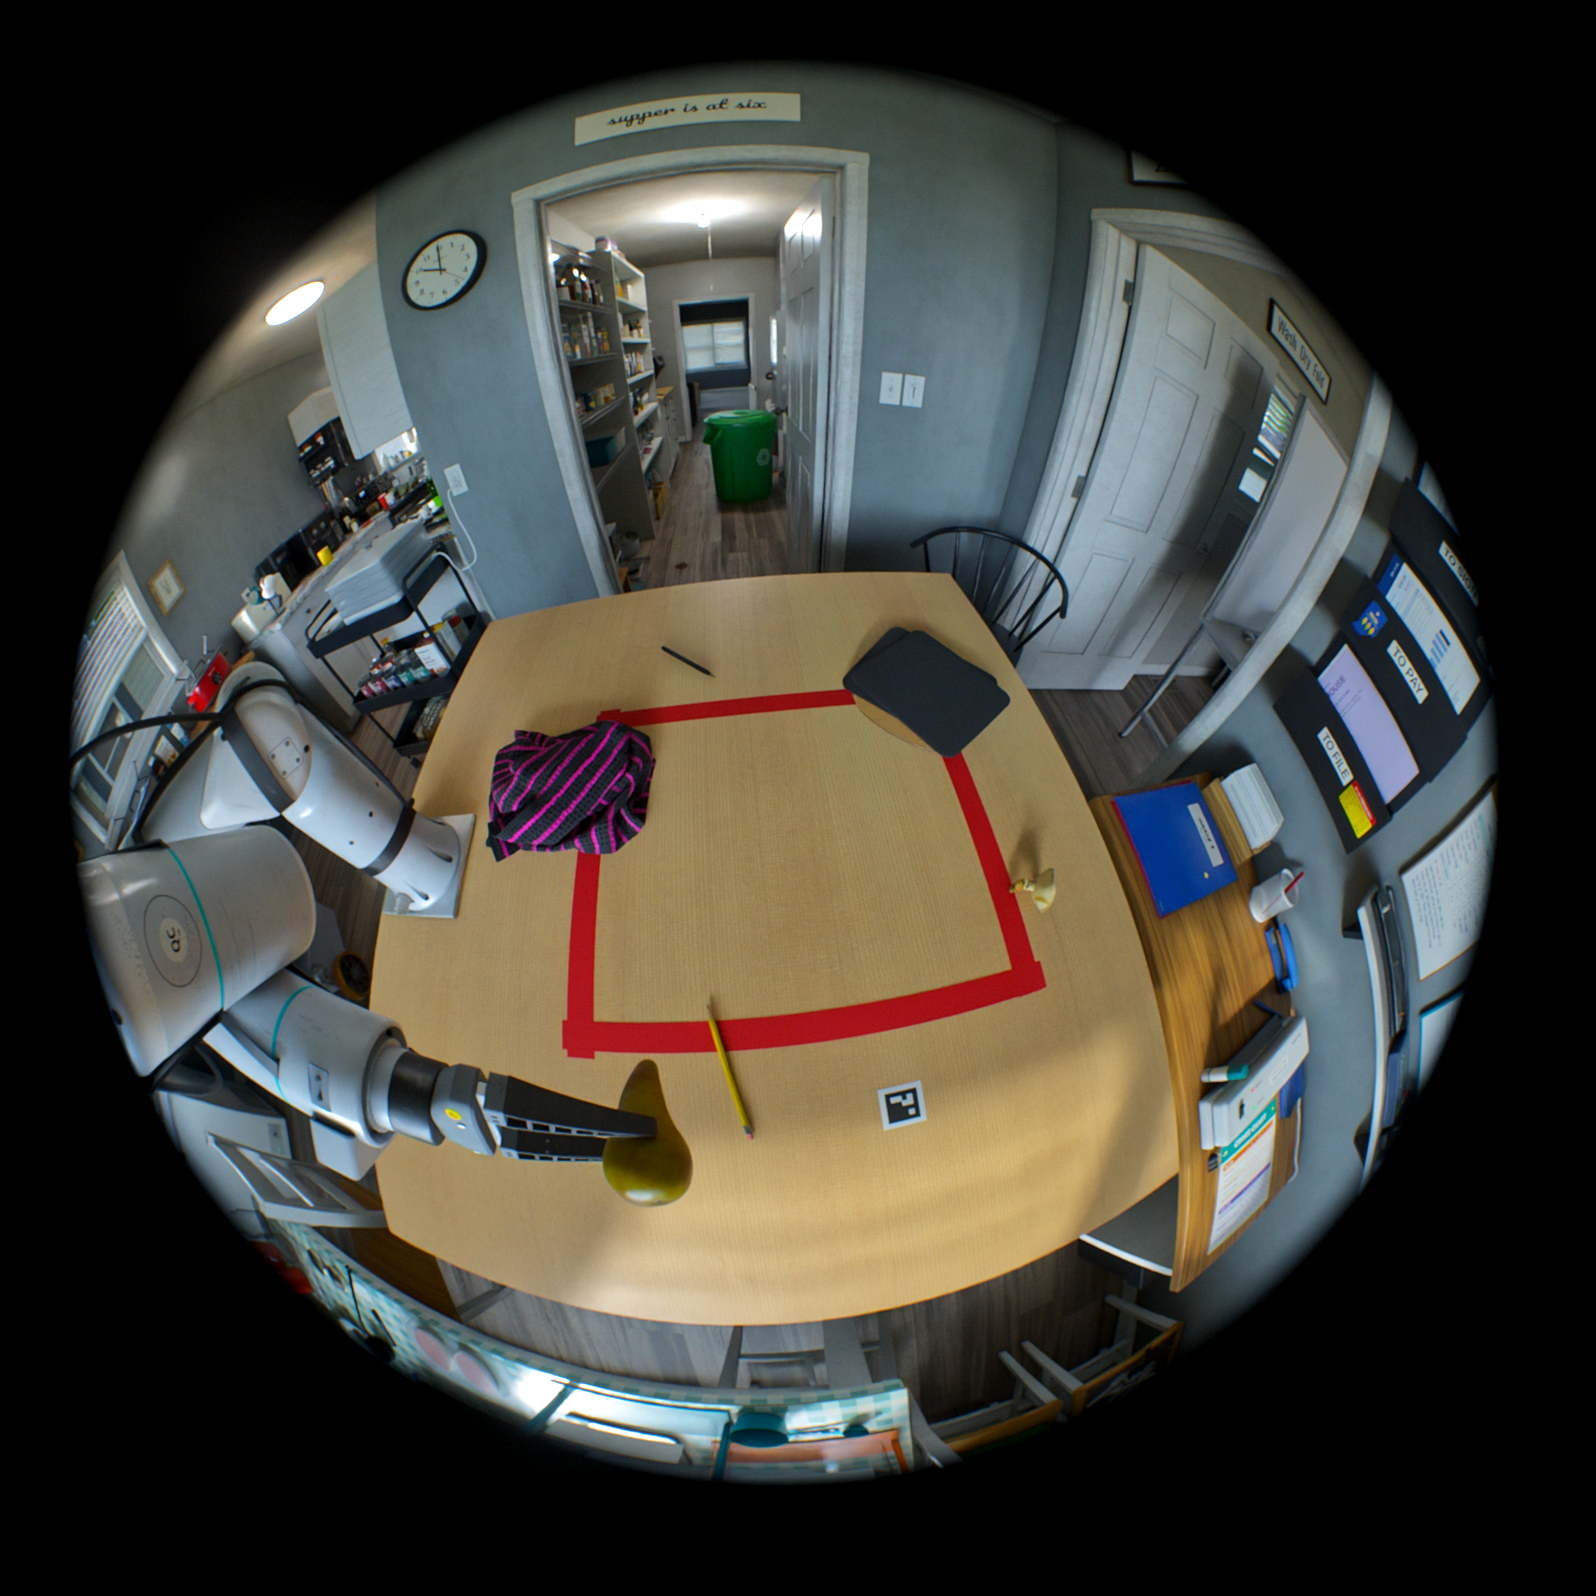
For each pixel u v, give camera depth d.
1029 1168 0.306
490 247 0.330
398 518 1.862
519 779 0.542
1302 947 0.374
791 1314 0.209
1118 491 0.983
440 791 0.608
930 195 0.357
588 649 0.798
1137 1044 0.373
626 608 0.875
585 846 0.543
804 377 1.215
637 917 0.504
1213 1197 0.188
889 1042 0.419
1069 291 0.518
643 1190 0.165
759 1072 0.402
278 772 0.203
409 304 0.351
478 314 0.526
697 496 3.235
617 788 0.583
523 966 0.458
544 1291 0.188
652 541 2.726
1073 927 0.480
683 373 3.803
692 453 4.189
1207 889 0.525
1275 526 0.664
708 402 7.066
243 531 0.784
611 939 0.487
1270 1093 0.234
